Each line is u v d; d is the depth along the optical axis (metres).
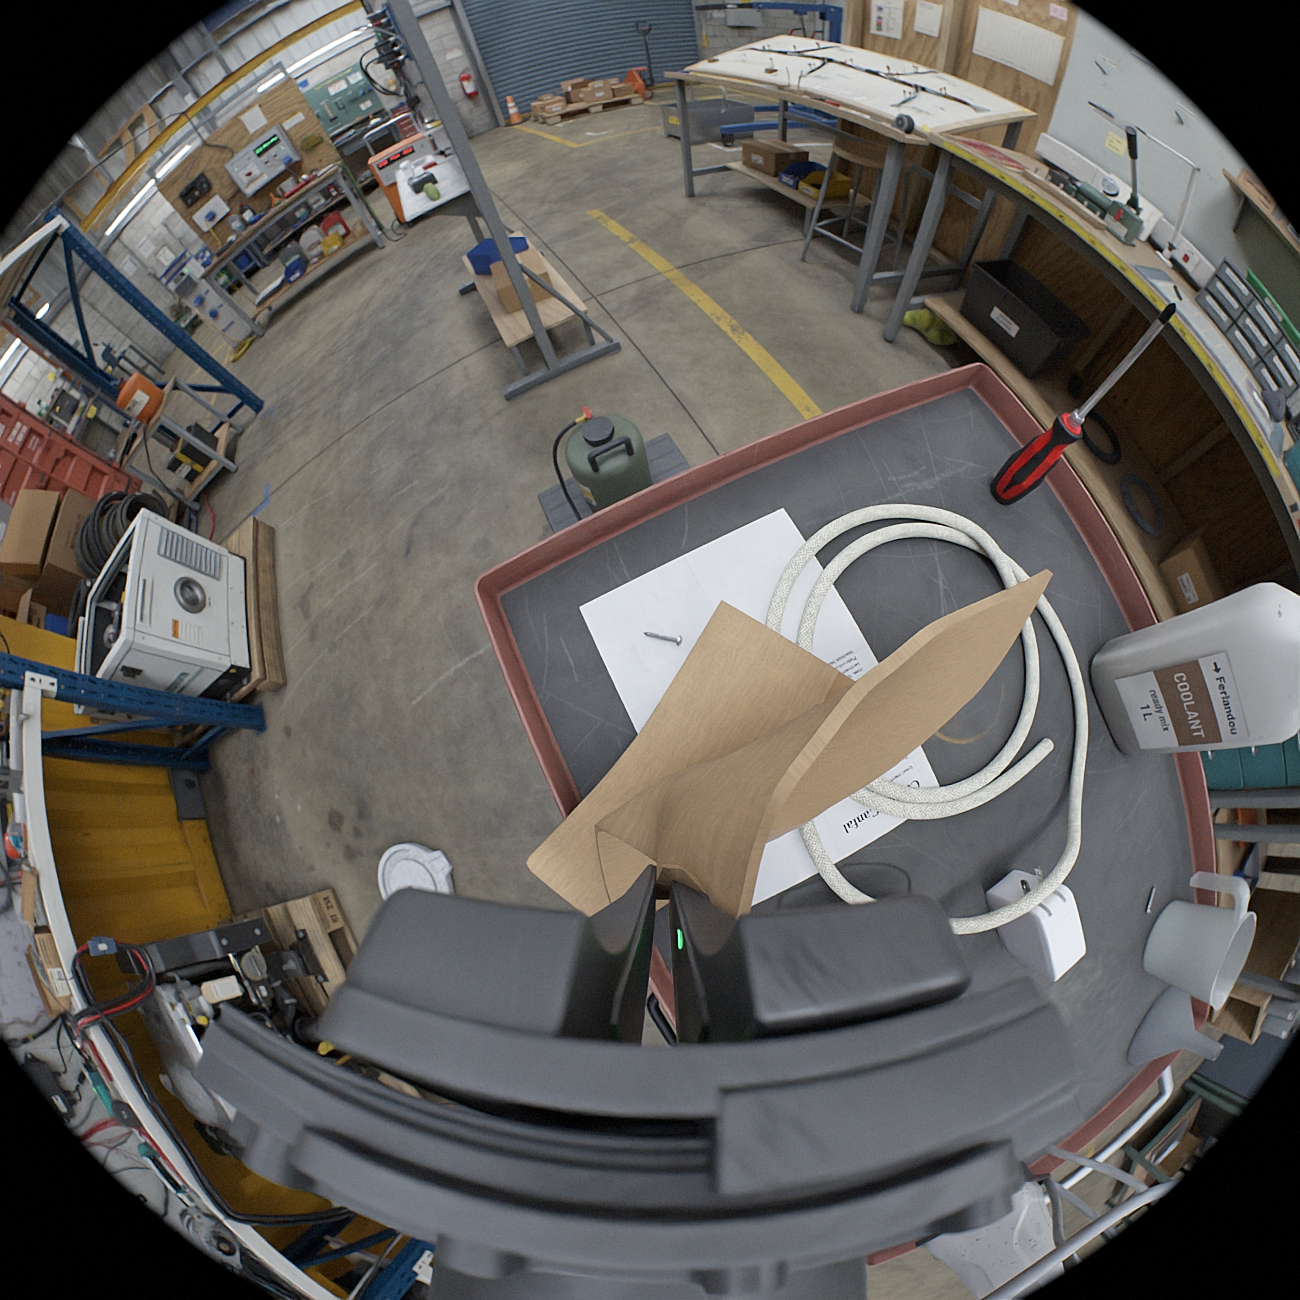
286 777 1.255
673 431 1.361
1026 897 0.173
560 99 2.590
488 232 1.954
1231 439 0.547
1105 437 0.947
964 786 0.238
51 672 0.451
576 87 2.485
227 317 1.967
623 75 2.757
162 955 0.489
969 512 0.291
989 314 1.004
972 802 0.234
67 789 0.597
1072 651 0.244
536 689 0.301
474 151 2.773
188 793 1.221
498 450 1.436
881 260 1.513
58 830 0.491
